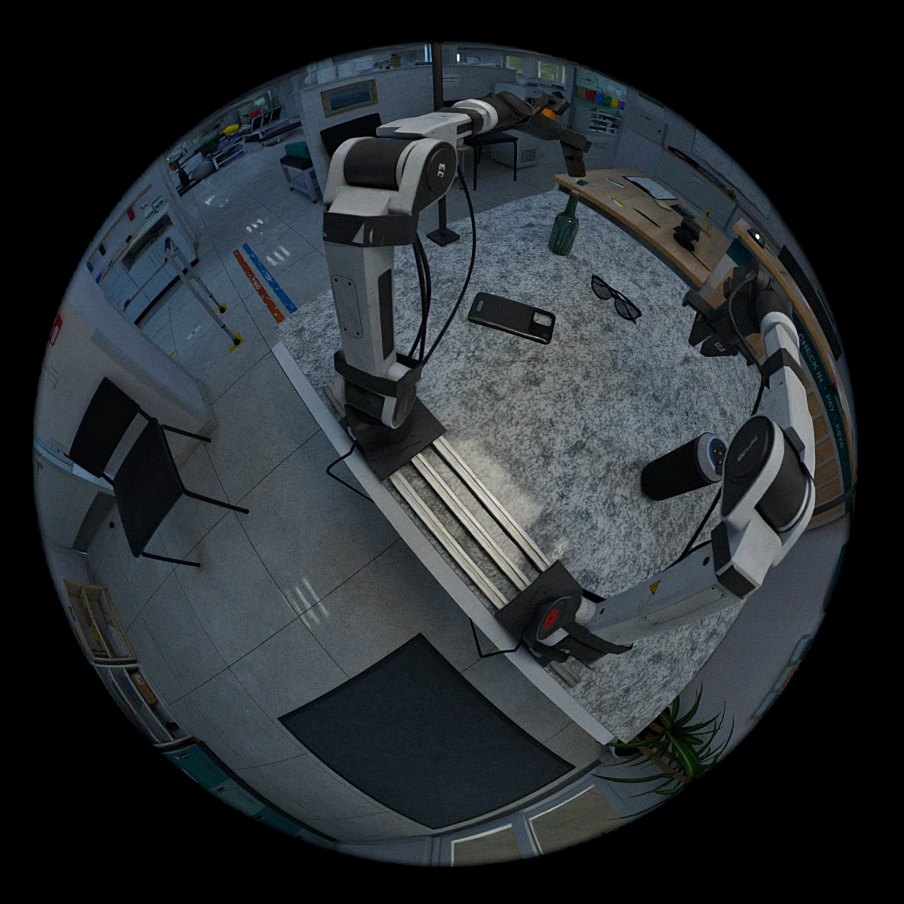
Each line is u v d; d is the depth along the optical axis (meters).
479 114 0.192
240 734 0.988
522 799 0.887
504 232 0.712
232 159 3.139
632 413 0.570
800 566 0.736
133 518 0.842
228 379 1.544
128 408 0.816
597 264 0.683
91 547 1.244
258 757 0.941
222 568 1.270
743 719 0.351
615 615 0.252
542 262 0.679
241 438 1.445
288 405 1.484
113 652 0.877
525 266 0.674
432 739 1.047
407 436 0.532
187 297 1.793
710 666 0.943
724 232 1.420
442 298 0.645
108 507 1.290
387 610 1.233
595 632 0.278
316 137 1.214
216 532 1.318
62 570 0.672
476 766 0.989
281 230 1.920
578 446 0.554
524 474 0.543
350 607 1.236
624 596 0.259
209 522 1.331
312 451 1.419
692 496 0.522
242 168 2.709
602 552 0.504
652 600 0.211
